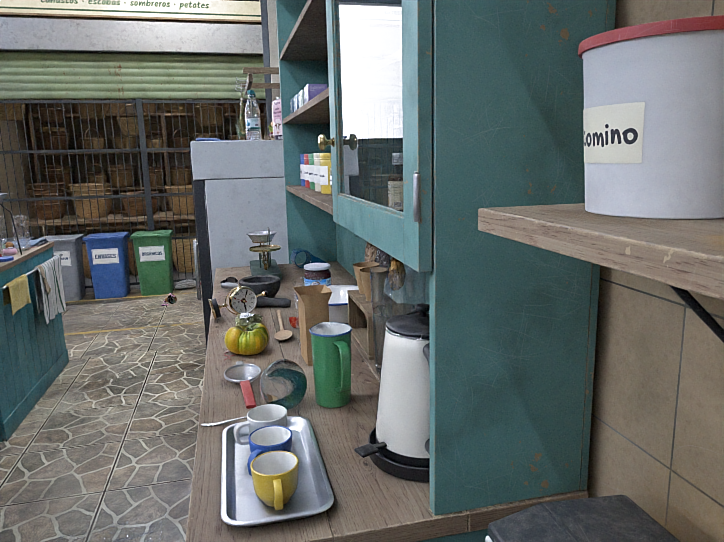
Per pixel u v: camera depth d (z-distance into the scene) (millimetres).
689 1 597
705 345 607
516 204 696
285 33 2352
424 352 805
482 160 675
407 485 824
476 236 691
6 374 2909
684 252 301
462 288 700
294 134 2436
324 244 2557
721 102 401
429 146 658
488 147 673
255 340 1358
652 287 679
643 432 711
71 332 4641
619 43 422
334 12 1096
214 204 2581
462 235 687
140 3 5636
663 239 335
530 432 763
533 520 590
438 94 647
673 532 672
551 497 788
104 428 2963
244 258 2658
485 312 714
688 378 633
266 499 761
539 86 674
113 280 5721
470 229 688
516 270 713
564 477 791
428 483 828
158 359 3968
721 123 404
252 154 2579
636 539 558
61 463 2628
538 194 700
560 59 674
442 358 711
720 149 409
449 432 734
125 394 3387
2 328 2899
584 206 541
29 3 5416
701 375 615
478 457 751
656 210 429
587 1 669
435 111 651
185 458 2648
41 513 2258
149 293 5834
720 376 591
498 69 658
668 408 667
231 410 1082
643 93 417
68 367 3853
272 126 2995
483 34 647
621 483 760
